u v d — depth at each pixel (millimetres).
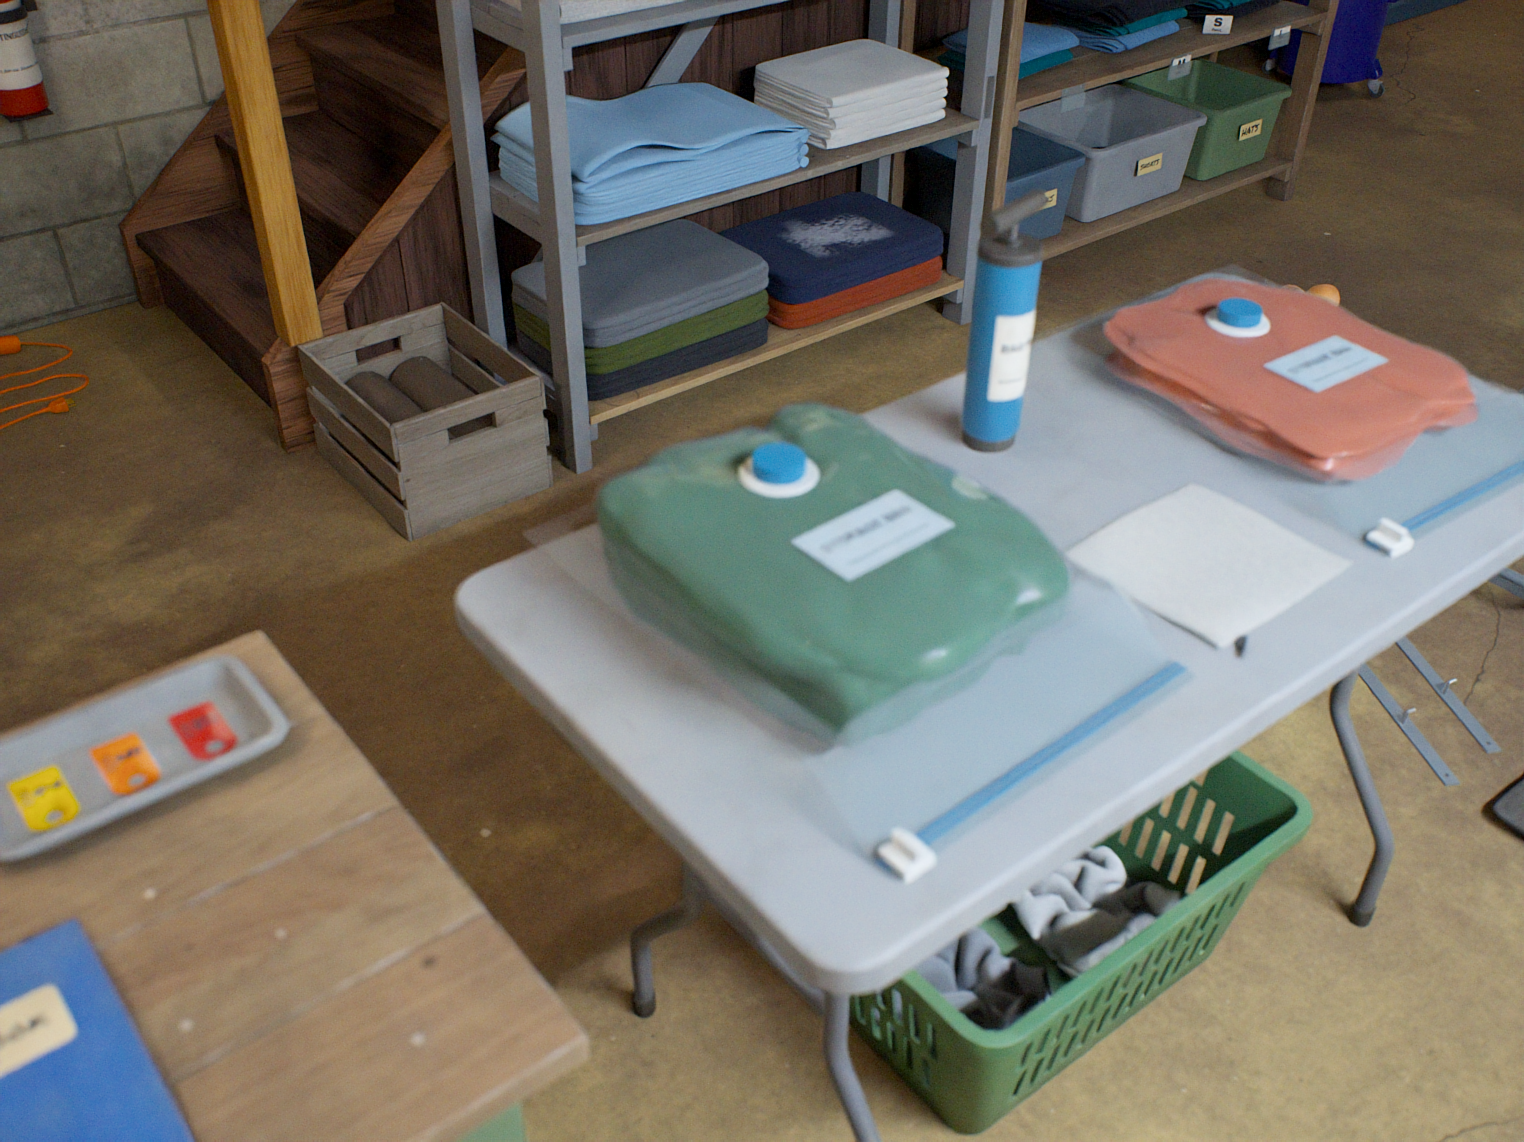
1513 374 3334
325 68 3454
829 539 1301
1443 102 4814
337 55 3317
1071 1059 1848
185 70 3392
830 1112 1809
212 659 1280
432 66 3260
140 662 2490
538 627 1390
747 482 1372
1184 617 1399
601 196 2704
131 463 2994
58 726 1213
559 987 1957
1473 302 3629
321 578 2684
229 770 1205
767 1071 1855
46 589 2652
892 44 3371
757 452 1384
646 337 2951
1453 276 3749
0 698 2414
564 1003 1936
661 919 1733
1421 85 4951
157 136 3423
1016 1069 1708
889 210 3453
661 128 2871
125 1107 937
